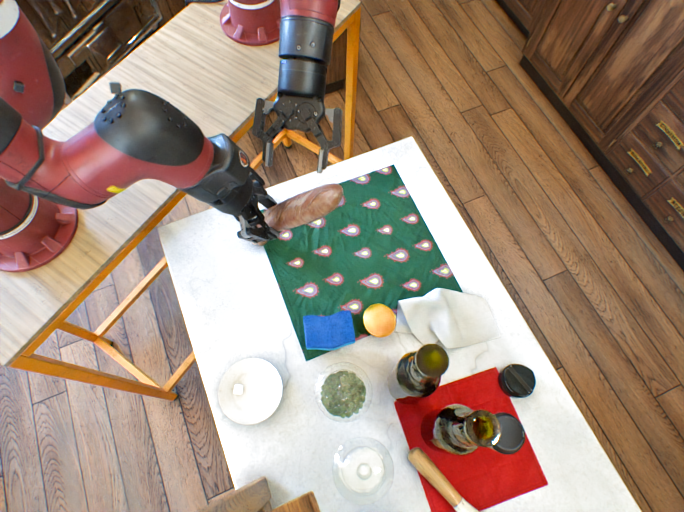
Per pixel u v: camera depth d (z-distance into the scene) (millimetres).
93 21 2112
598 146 2081
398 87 2342
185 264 946
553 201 2072
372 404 836
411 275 939
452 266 948
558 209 2056
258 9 1104
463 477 787
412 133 2223
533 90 2341
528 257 1958
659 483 1607
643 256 1964
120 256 949
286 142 2125
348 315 875
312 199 638
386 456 800
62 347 1786
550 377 858
